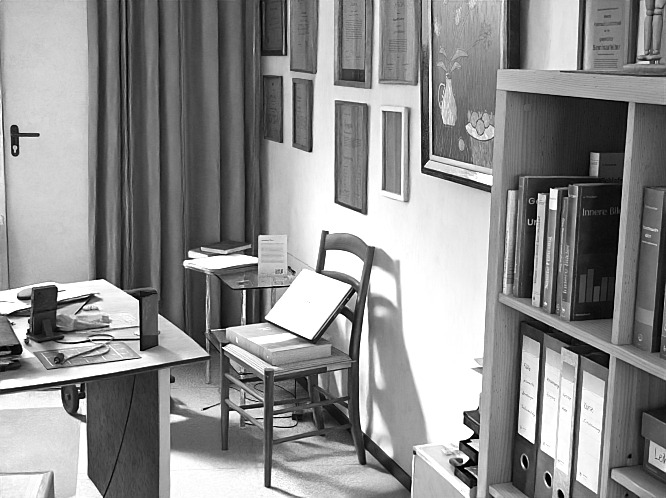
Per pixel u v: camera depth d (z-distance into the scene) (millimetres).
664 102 1454
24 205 5620
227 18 5377
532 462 1930
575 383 1749
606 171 1907
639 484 1577
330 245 4327
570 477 1781
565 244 1732
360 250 4130
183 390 5062
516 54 3028
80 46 5505
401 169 3868
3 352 2928
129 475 3510
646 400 1641
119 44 5463
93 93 5371
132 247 5518
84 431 4508
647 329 1568
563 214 1744
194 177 5610
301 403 4912
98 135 5504
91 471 3982
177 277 5578
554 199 1751
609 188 1716
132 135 5424
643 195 1570
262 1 5455
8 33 5447
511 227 1899
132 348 3150
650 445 1606
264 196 5662
